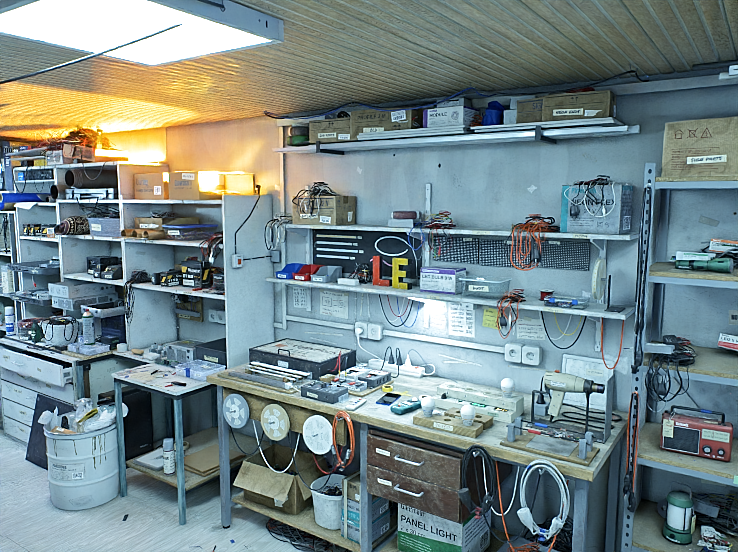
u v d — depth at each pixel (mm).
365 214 3320
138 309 4092
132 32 1616
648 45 1966
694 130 2077
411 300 3210
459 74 2431
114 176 4421
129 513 3447
